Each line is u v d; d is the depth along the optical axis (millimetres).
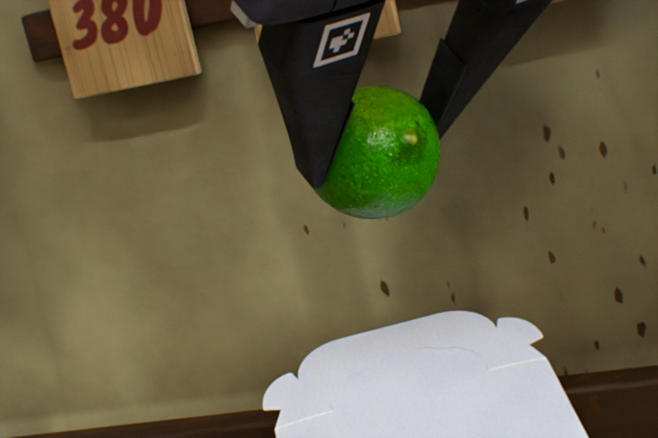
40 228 733
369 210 492
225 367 728
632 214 642
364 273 689
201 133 690
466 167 658
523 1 469
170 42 645
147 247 719
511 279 669
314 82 428
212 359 729
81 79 664
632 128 630
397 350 602
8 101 715
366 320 697
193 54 644
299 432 572
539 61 632
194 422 735
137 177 708
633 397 650
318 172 479
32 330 755
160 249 717
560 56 629
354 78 442
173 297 724
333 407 580
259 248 701
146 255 721
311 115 443
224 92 680
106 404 757
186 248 713
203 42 675
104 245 726
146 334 736
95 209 721
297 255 697
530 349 589
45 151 718
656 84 621
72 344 751
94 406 759
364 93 489
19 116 716
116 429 753
